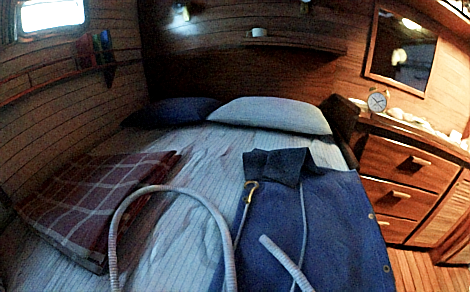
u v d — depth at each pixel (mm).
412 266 908
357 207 404
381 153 622
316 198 431
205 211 413
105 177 476
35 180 476
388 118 514
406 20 401
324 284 266
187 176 514
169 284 277
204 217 399
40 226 289
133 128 976
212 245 344
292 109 708
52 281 236
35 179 475
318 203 417
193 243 346
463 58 331
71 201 391
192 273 297
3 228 313
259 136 740
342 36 638
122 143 786
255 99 799
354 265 291
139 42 840
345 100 704
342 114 753
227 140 704
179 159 574
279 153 514
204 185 482
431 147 517
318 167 540
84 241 272
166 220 390
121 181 447
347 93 862
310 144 701
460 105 540
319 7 557
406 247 1036
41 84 312
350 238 339
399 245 1060
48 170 542
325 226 365
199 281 285
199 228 375
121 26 638
